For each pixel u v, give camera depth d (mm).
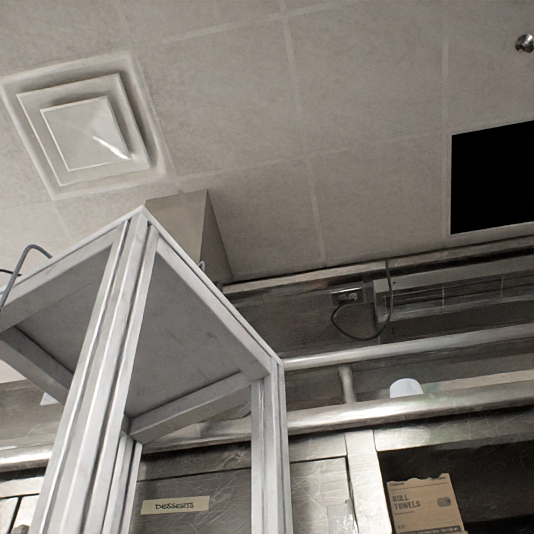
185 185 2756
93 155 2613
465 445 1009
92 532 474
